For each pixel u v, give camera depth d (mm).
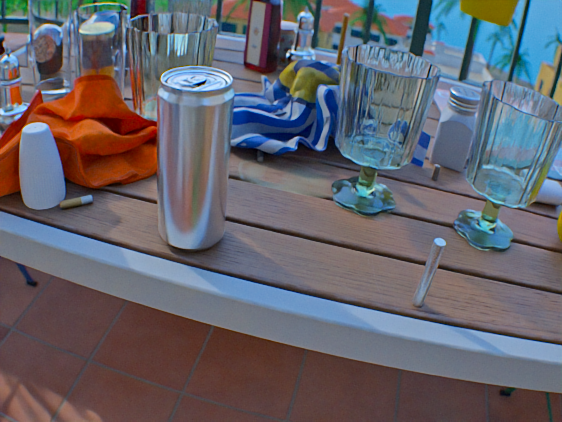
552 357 357
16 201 454
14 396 1021
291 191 522
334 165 584
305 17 776
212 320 408
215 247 434
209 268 416
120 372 1149
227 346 1265
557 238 505
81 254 407
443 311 396
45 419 991
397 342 375
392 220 498
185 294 399
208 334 1294
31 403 1018
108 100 539
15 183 454
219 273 416
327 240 463
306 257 437
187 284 395
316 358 1263
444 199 544
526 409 1142
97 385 1102
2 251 436
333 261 436
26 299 1290
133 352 1205
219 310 399
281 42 832
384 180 563
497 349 364
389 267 437
